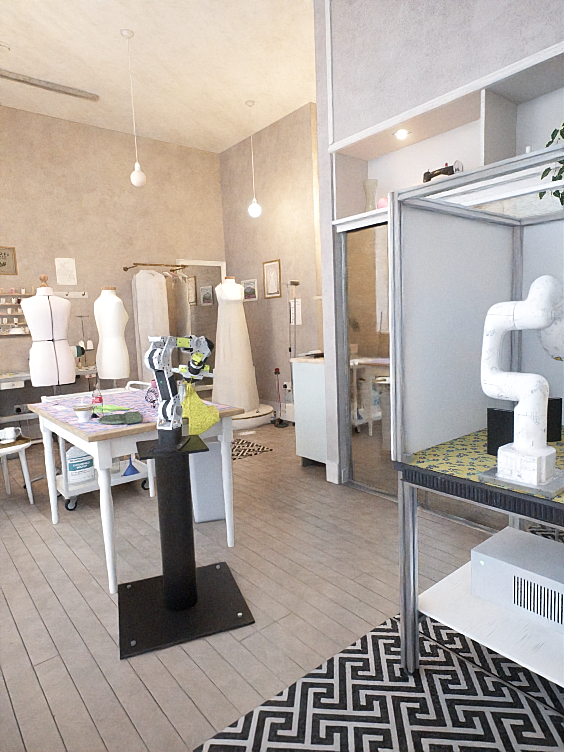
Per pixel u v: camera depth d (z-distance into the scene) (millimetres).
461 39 2449
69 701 1574
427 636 1810
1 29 3725
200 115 5362
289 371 5877
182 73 4454
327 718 1457
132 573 2357
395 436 1540
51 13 3555
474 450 1633
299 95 4978
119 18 3636
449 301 1710
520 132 2617
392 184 3297
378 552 2463
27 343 5241
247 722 1455
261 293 6160
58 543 2720
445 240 1670
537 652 1382
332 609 2001
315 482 3545
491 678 1590
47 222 5292
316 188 5258
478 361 1866
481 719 1435
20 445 3273
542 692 1527
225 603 2048
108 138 5646
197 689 1599
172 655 1766
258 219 6049
